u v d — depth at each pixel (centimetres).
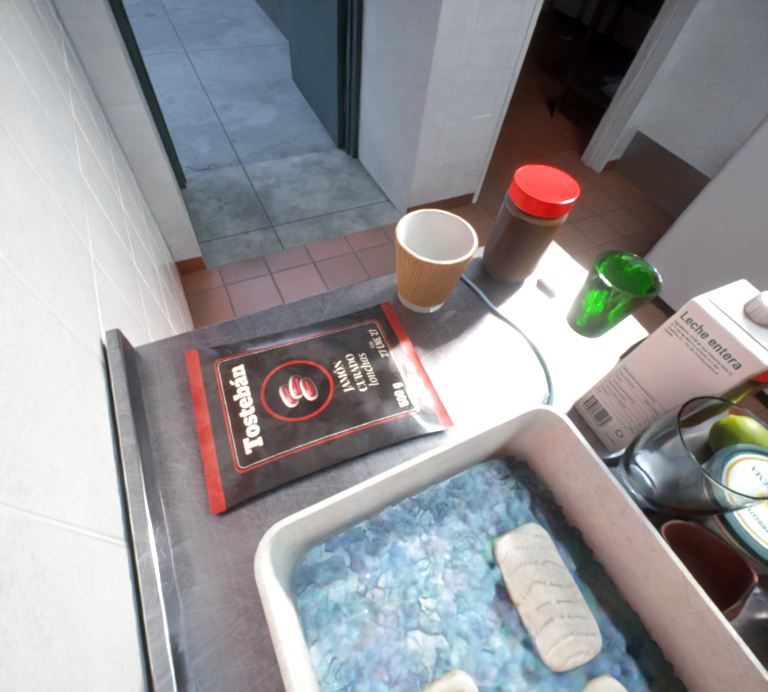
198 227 183.7
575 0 383.7
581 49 246.2
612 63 352.1
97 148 83.3
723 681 28.8
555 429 37.0
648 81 202.4
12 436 24.2
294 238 185.4
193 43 296.6
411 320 54.7
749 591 32.7
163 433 42.6
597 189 233.2
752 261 142.9
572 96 304.5
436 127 165.5
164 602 31.3
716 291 33.3
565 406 49.1
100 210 66.7
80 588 25.5
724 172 141.9
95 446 34.5
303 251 181.2
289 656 25.2
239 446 40.8
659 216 223.2
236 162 215.7
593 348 54.8
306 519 29.8
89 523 29.2
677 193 219.2
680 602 30.2
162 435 42.5
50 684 20.3
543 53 350.6
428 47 142.2
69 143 62.0
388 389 46.0
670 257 168.1
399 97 169.6
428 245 55.2
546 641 30.6
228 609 34.4
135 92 111.8
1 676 17.7
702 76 192.8
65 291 40.0
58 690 20.7
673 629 31.4
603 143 234.0
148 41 291.5
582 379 51.7
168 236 150.4
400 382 46.8
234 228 185.5
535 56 344.8
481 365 51.5
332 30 189.8
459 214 207.5
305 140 234.6
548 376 51.1
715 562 37.4
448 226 52.3
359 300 55.9
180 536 37.3
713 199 147.5
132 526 33.9
